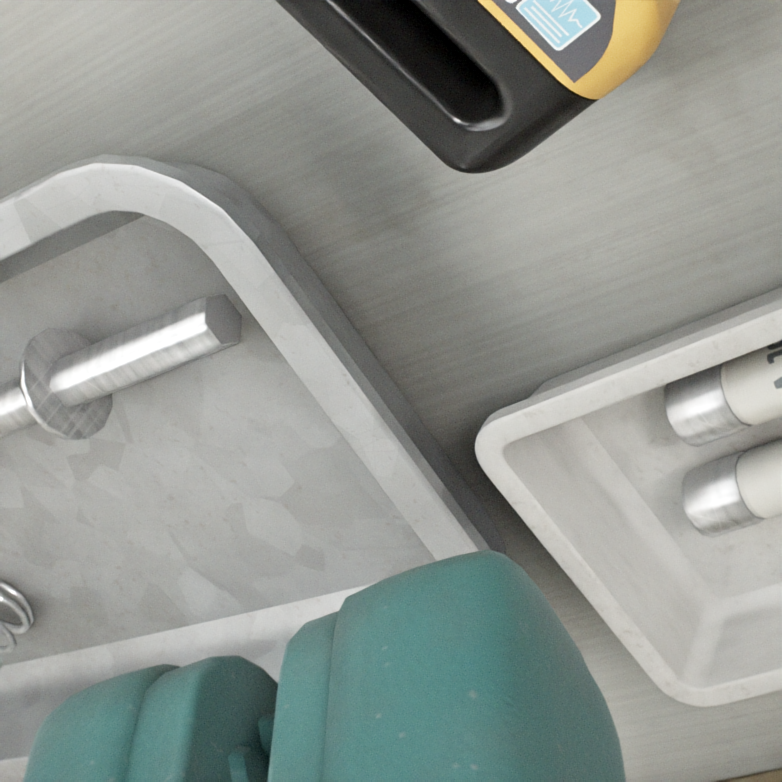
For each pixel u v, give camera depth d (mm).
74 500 391
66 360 341
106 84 317
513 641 73
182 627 405
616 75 234
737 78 268
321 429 347
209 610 397
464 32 236
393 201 309
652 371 283
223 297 320
